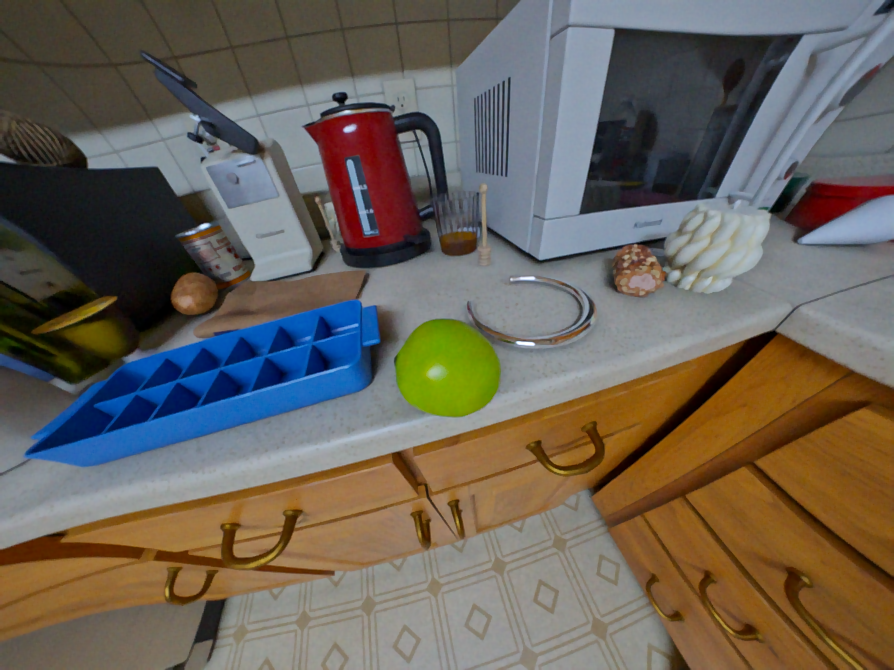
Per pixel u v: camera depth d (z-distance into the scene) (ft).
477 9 1.295
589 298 0.786
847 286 0.753
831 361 0.688
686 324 0.691
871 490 0.624
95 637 1.330
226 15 1.057
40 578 0.671
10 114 0.778
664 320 0.716
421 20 1.277
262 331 0.745
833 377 0.690
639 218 0.996
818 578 0.766
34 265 0.709
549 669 1.735
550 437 0.864
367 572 2.398
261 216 1.195
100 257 0.851
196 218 1.622
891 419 0.575
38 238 0.683
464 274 1.103
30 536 0.467
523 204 1.020
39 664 1.186
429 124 1.105
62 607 0.973
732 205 0.712
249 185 1.088
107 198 0.903
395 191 1.137
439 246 1.443
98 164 1.254
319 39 1.222
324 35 1.216
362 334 0.630
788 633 0.881
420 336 0.443
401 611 2.132
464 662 1.822
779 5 0.596
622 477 1.914
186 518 0.624
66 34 0.983
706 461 1.194
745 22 0.602
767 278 0.844
